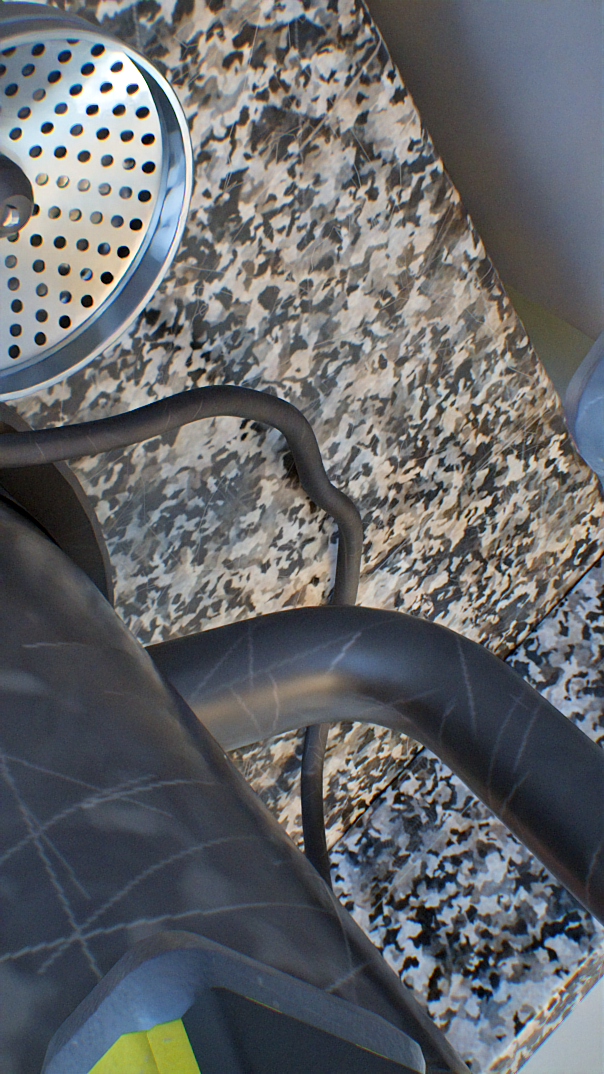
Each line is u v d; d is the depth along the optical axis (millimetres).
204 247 365
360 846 527
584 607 535
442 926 506
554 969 489
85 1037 102
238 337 386
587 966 489
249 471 413
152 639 423
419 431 448
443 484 468
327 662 346
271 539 433
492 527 495
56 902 229
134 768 257
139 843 243
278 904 249
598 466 98
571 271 477
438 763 530
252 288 381
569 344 605
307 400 413
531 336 612
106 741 259
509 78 405
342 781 516
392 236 401
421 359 433
